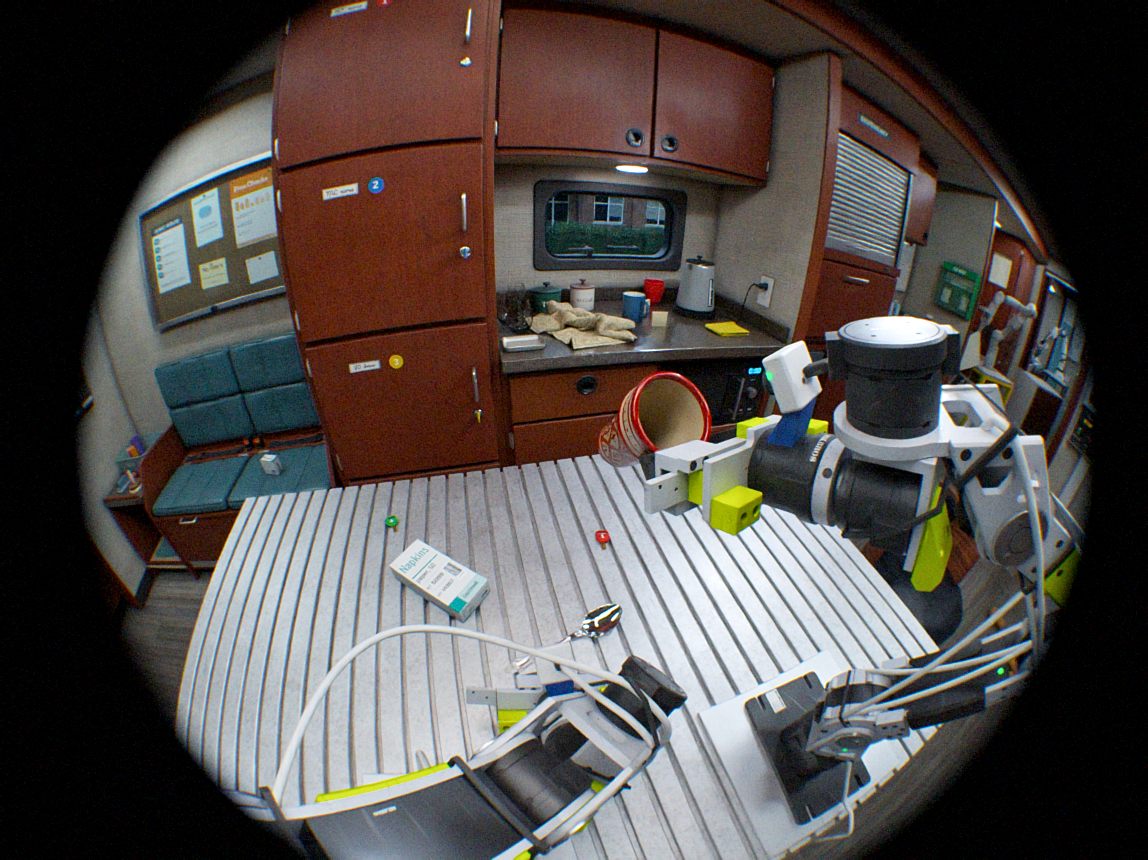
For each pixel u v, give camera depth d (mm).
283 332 1238
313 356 846
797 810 272
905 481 162
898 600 546
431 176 717
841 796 271
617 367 1144
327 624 492
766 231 1259
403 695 432
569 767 180
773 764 337
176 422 1151
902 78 639
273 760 279
